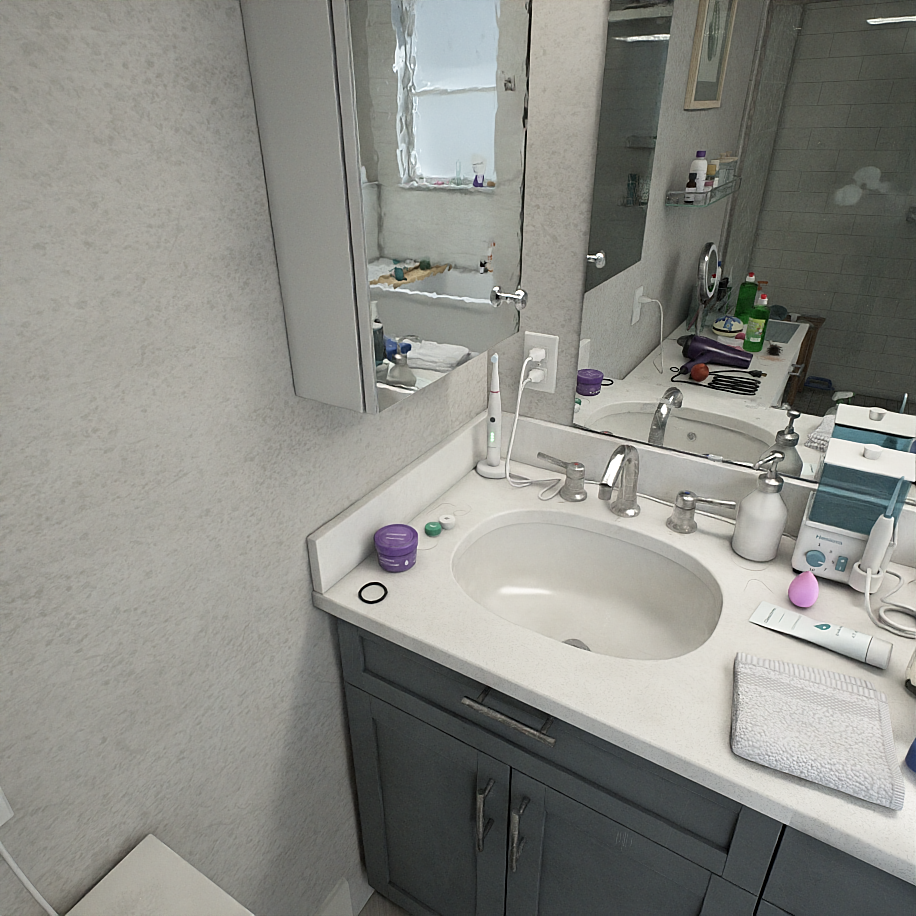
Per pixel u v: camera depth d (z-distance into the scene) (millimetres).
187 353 724
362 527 1058
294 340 839
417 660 986
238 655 913
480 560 1213
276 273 806
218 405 778
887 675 861
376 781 1201
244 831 1024
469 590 1191
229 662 901
